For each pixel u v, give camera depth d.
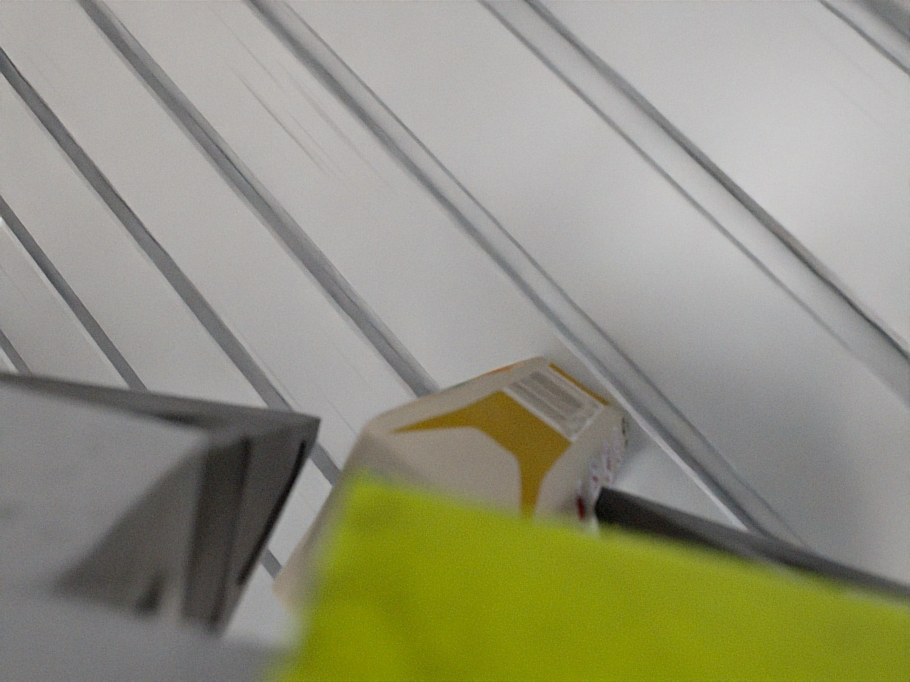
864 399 0.153
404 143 0.207
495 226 0.198
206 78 0.222
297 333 0.220
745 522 0.173
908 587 0.074
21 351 0.286
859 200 0.148
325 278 0.221
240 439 0.063
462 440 0.098
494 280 0.188
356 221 0.205
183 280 0.252
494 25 0.177
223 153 0.238
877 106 0.144
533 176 0.179
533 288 0.196
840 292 0.158
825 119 0.149
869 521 0.156
